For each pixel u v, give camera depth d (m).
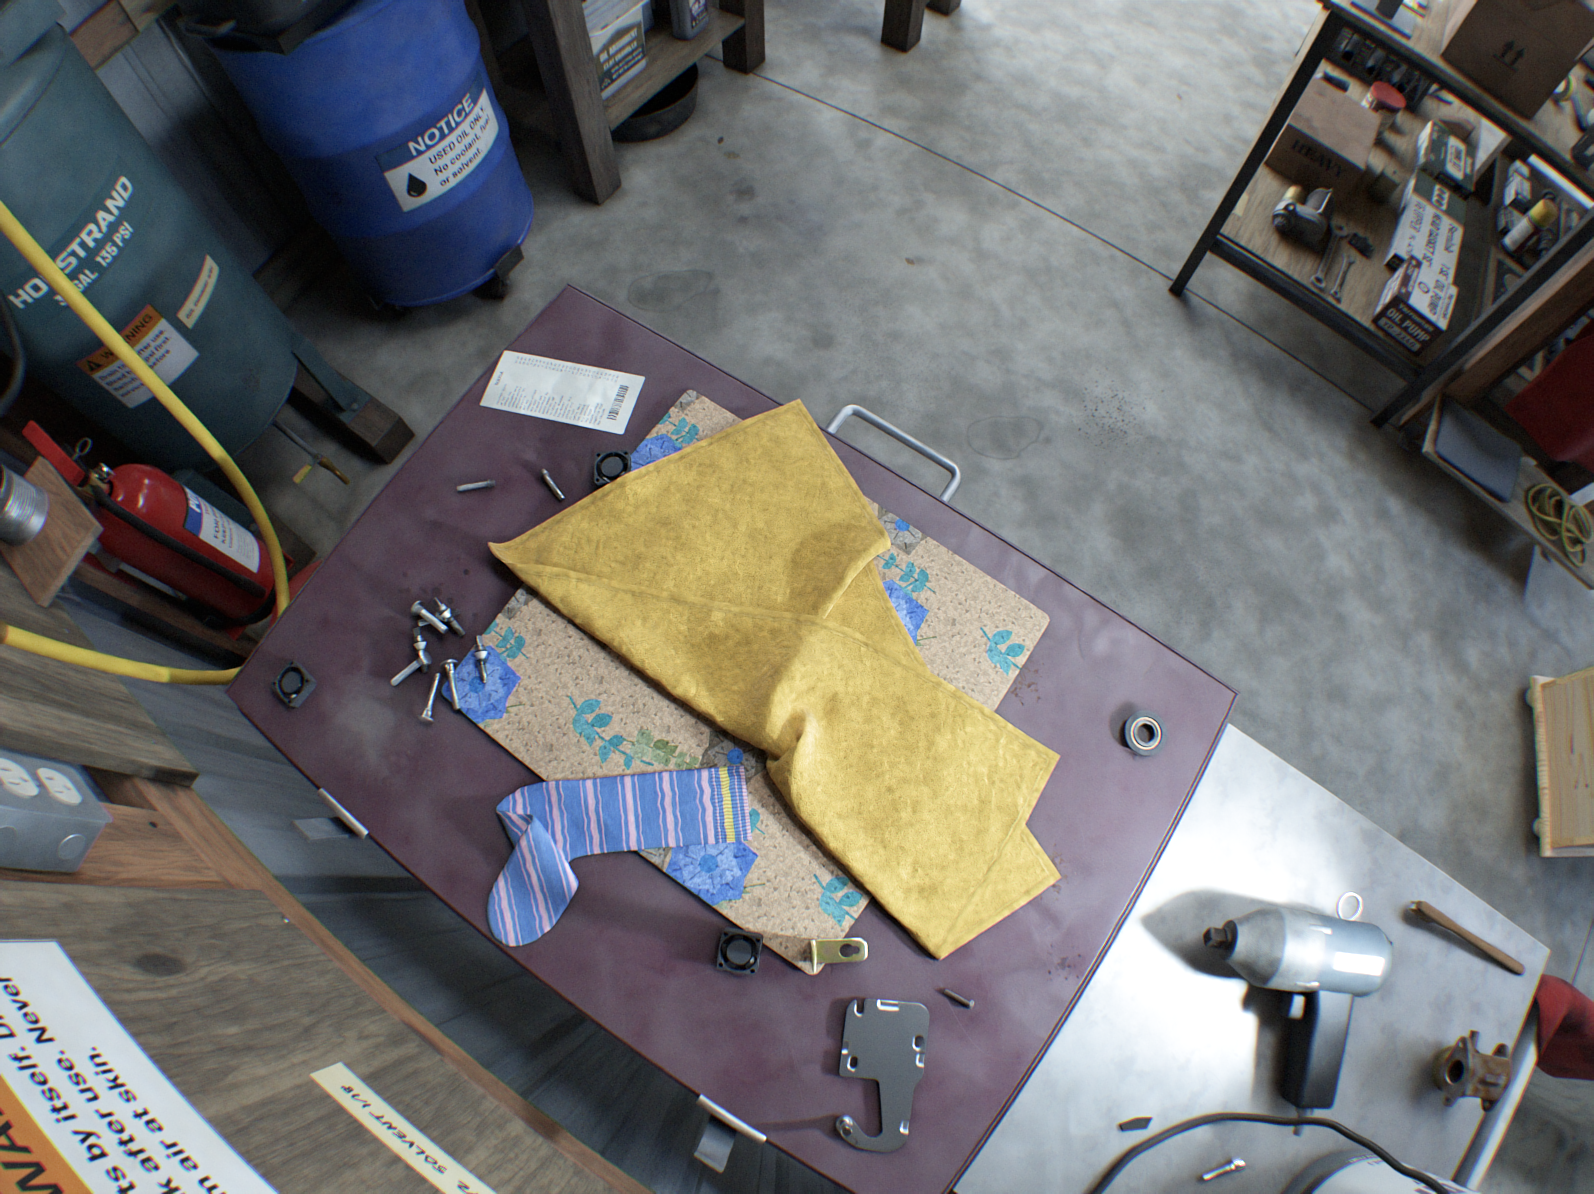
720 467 0.724
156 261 1.022
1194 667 0.678
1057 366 1.814
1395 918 0.639
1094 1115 0.593
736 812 0.633
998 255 1.914
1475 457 1.548
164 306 1.072
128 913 0.412
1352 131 1.649
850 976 0.600
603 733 0.653
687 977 0.598
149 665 0.660
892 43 2.155
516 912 0.609
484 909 0.611
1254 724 1.559
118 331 1.021
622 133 1.988
